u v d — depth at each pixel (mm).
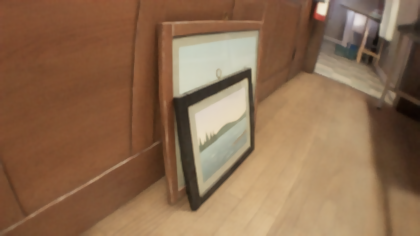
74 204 414
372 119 1409
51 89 311
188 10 521
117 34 386
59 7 270
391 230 559
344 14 5689
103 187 481
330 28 6054
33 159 312
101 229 485
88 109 391
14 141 272
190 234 532
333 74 2330
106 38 369
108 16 353
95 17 332
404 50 1985
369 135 1177
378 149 1046
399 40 1372
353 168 871
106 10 344
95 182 454
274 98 1395
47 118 320
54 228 375
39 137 315
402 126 1418
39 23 253
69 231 417
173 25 470
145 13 412
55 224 376
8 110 252
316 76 2077
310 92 1626
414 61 1504
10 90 247
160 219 556
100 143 444
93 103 397
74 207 416
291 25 1339
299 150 942
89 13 319
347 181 791
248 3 757
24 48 247
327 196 710
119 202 549
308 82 1842
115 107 448
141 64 459
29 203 318
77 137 388
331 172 833
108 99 425
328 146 1004
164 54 467
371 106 1659
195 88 567
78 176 415
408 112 1652
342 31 5887
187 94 529
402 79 1737
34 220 326
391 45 2742
